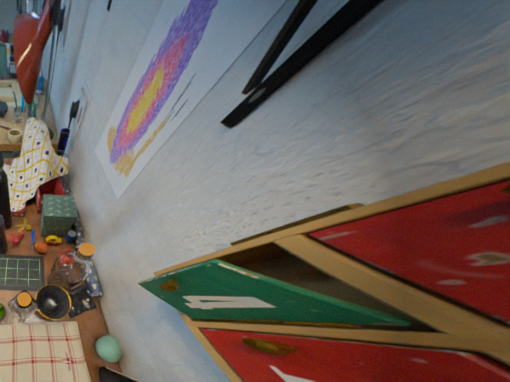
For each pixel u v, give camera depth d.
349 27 0.163
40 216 0.597
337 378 0.121
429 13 0.146
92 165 0.474
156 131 0.277
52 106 1.025
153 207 0.268
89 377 0.322
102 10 0.501
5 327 0.376
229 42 0.219
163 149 0.263
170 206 0.243
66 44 0.795
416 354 0.107
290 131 0.170
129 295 0.319
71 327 0.359
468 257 0.101
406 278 0.107
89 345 0.365
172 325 0.241
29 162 0.578
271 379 0.138
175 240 0.234
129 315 0.321
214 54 0.229
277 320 0.131
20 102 1.030
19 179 0.631
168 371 0.255
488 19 0.136
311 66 0.171
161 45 0.298
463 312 0.102
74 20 0.712
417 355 0.107
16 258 0.488
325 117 0.160
